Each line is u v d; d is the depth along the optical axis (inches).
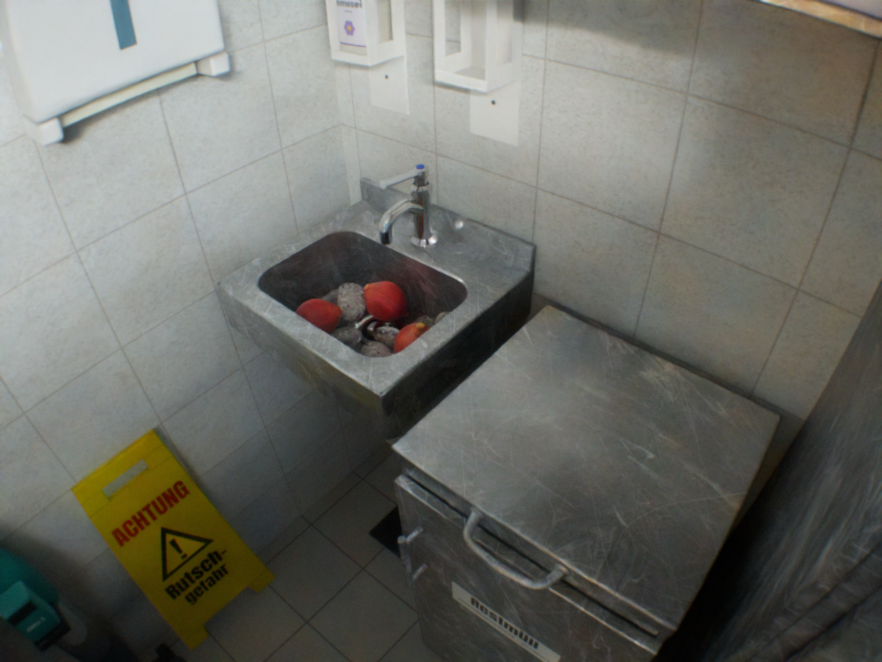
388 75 36.40
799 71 20.98
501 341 38.63
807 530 14.82
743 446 27.63
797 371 28.48
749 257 27.25
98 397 34.87
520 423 29.35
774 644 13.21
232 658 47.39
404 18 33.19
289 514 58.15
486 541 27.30
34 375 30.34
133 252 33.20
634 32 24.97
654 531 24.29
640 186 29.37
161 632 48.37
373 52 32.54
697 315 31.16
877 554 9.61
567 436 28.63
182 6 24.89
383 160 41.58
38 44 20.02
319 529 58.81
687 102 25.22
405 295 41.07
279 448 52.60
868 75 18.99
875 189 21.22
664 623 20.98
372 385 29.72
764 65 21.88
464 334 33.54
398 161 40.60
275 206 40.95
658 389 30.89
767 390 30.40
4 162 24.33
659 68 25.20
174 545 43.08
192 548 44.69
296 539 57.81
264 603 52.08
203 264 37.96
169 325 37.61
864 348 20.09
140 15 23.39
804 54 20.43
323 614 51.46
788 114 22.32
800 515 17.10
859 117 20.19
